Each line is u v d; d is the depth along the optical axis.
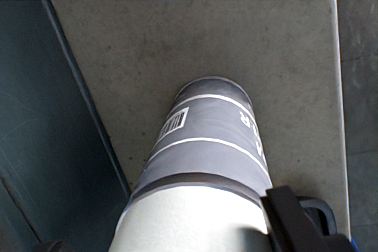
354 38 1.008
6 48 0.127
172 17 0.165
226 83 0.165
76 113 0.169
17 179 0.119
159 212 0.070
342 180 0.198
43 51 0.151
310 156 0.192
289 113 0.181
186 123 0.115
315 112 0.179
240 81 0.176
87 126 0.177
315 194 0.204
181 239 0.061
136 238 0.066
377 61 1.031
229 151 0.095
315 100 0.176
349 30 0.999
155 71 0.179
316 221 0.210
